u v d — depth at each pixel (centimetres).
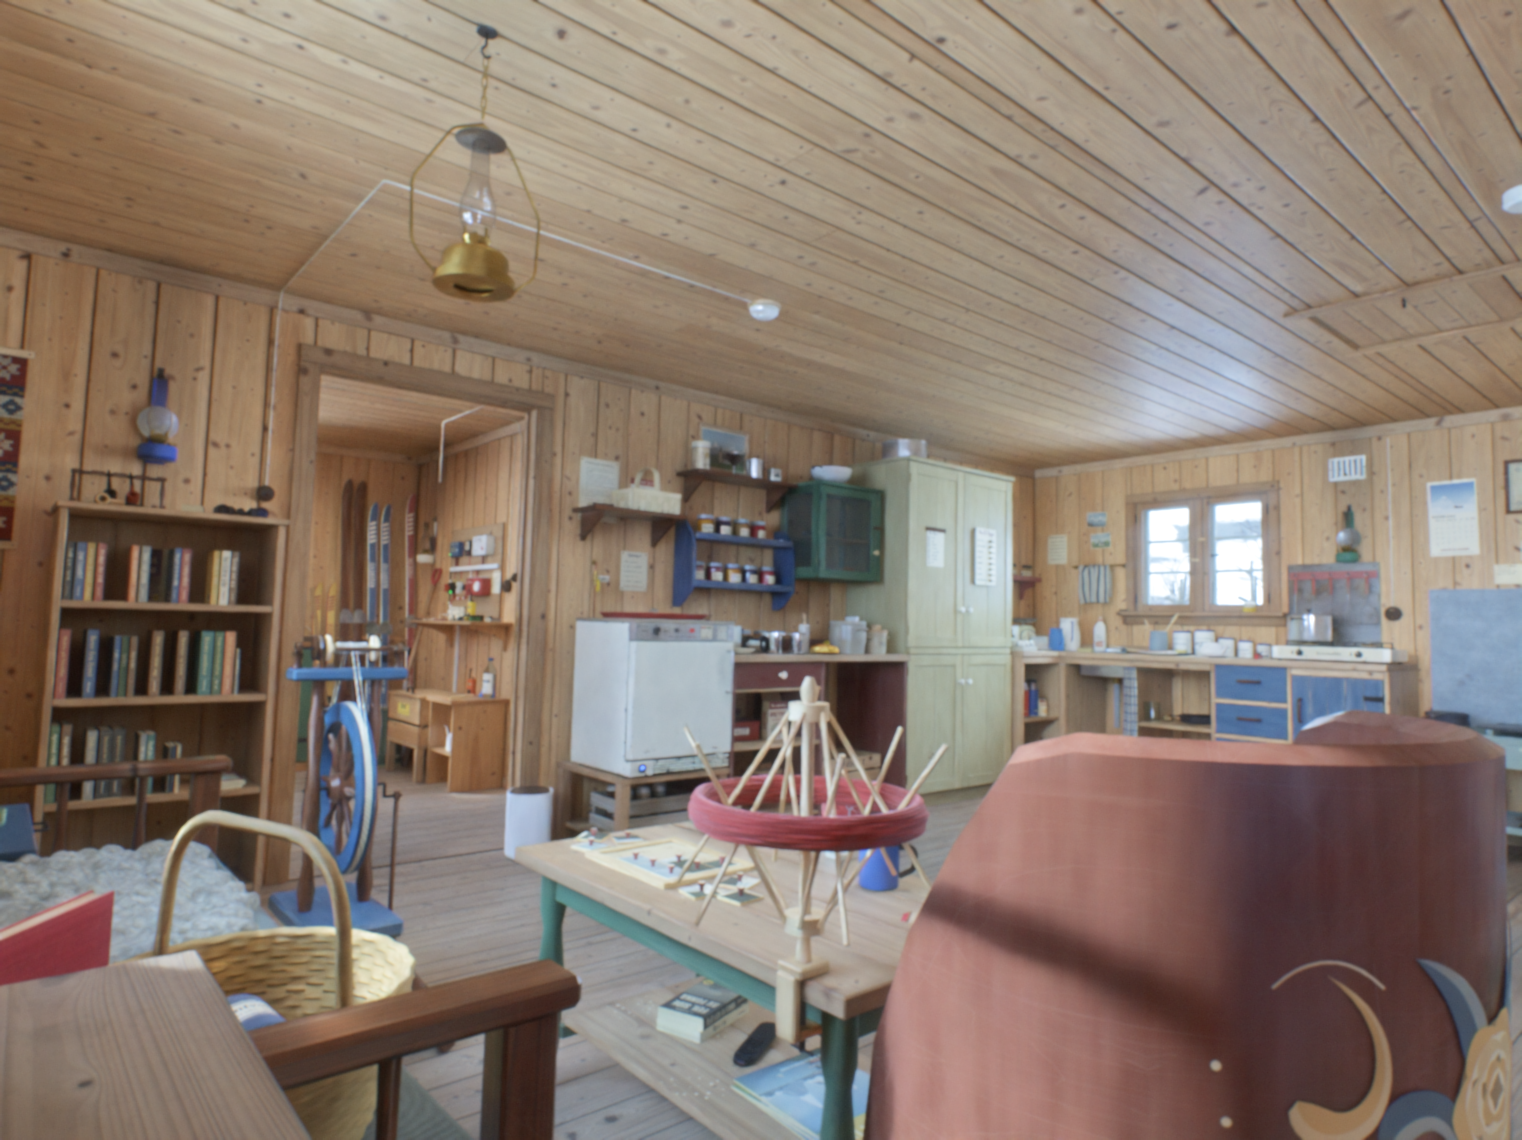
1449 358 384.8
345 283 330.2
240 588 326.4
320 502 635.7
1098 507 631.4
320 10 181.6
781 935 143.9
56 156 242.8
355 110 217.2
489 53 194.0
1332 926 60.5
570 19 182.8
